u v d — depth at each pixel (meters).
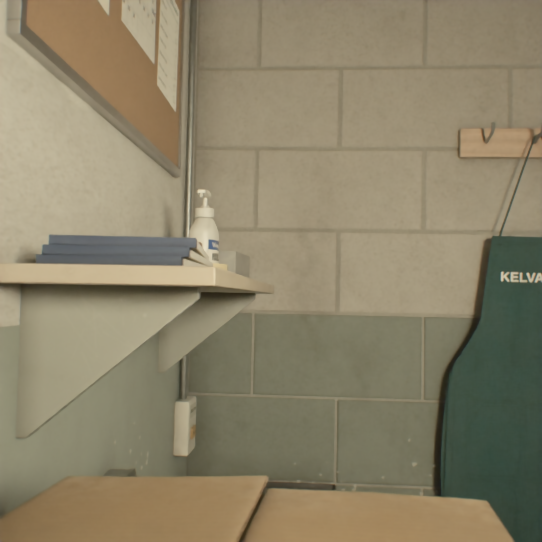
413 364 1.575
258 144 1.636
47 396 0.691
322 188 1.617
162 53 1.254
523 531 1.475
